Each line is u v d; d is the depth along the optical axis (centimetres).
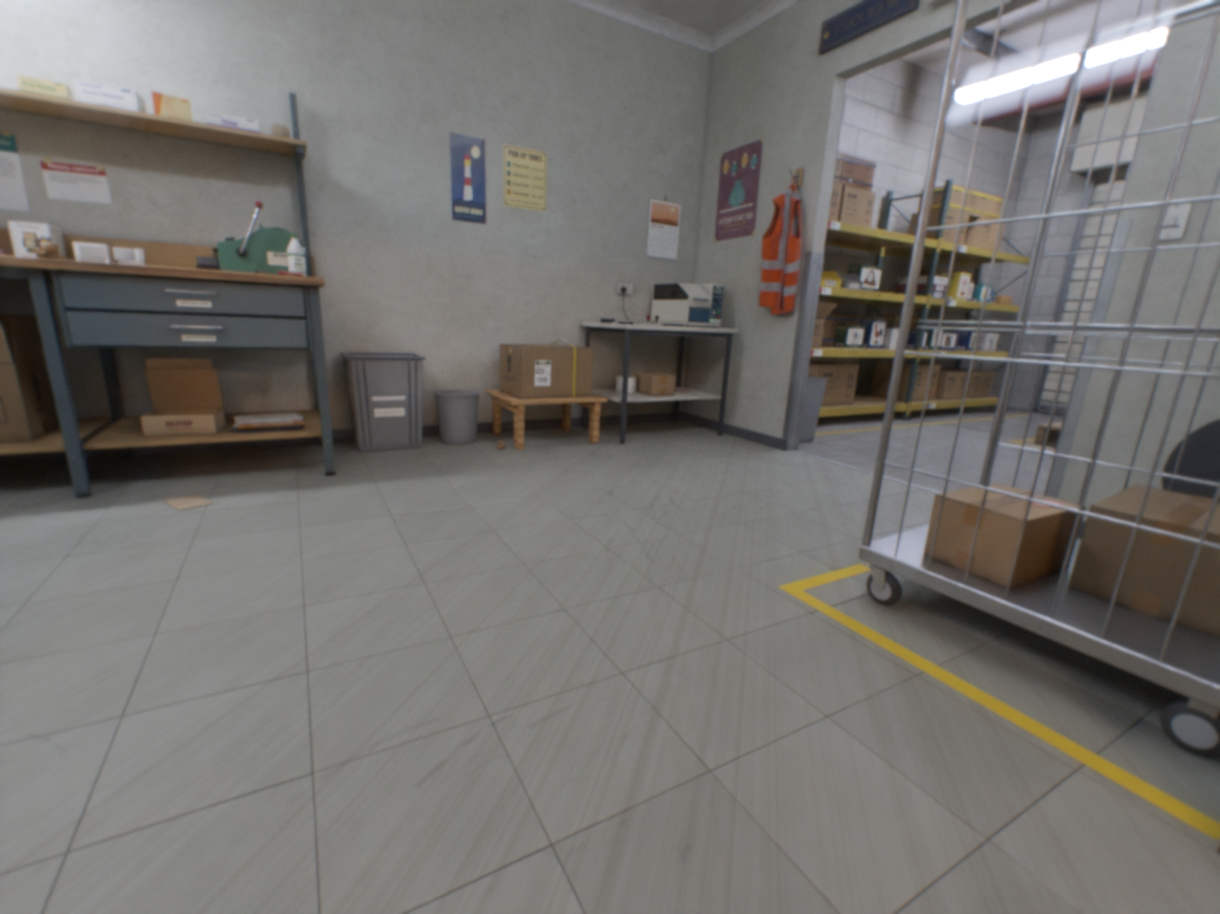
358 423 294.2
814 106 310.2
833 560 187.7
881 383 511.5
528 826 84.9
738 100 359.8
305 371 303.5
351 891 74.4
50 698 107.3
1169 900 78.5
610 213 369.1
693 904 74.7
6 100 214.5
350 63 280.3
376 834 82.6
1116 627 119.4
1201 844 87.5
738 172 364.7
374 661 122.8
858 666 129.2
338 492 233.2
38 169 236.3
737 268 373.9
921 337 474.7
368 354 312.3
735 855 81.9
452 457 297.6
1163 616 123.6
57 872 75.3
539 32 320.4
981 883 79.5
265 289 224.7
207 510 206.5
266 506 213.5
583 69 337.7
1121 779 99.5
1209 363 142.7
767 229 329.8
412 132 301.0
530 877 77.3
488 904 73.6
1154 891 79.6
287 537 186.0
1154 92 191.5
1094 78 451.9
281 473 255.6
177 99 234.3
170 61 248.1
